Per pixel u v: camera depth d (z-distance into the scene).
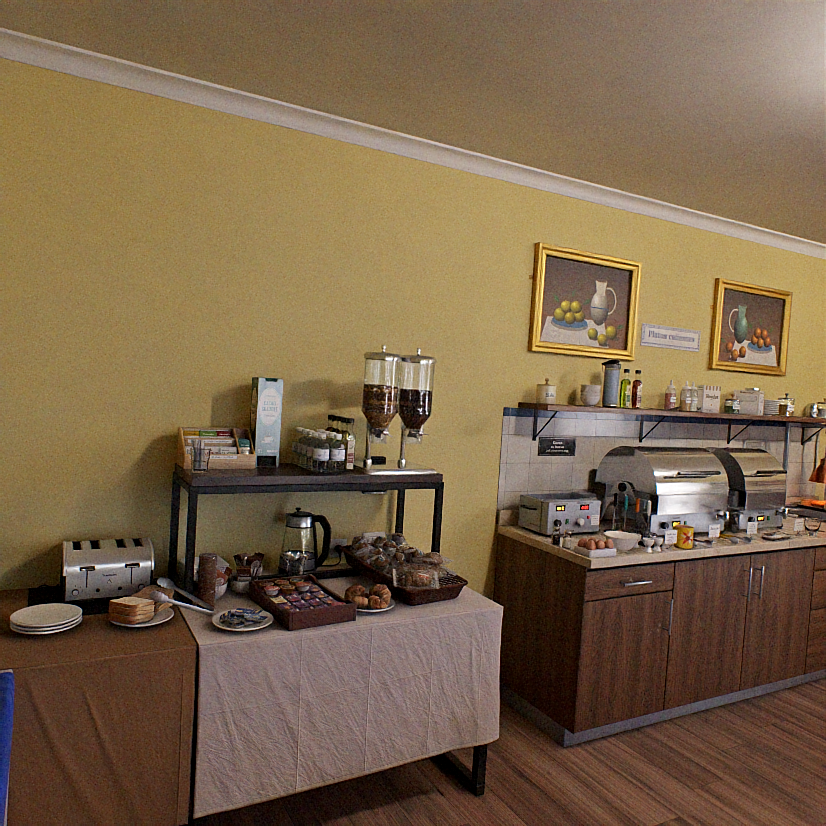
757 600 3.528
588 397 3.566
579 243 3.669
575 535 3.377
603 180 3.541
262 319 2.868
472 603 2.628
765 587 3.553
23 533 2.496
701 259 4.137
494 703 2.614
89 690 1.932
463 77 2.458
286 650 2.203
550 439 3.653
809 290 4.677
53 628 2.049
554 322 3.612
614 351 3.813
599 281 3.744
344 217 3.013
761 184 3.444
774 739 3.237
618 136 2.925
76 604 2.338
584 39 2.140
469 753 2.944
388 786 2.667
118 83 2.540
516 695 3.354
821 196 3.577
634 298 3.856
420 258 3.210
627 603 3.070
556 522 3.282
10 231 2.413
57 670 1.889
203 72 2.553
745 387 4.419
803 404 4.733
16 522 2.483
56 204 2.476
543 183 3.509
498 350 3.461
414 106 2.744
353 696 2.331
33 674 1.861
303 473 2.631
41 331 2.480
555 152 3.170
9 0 2.125
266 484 2.503
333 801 2.551
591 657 2.985
